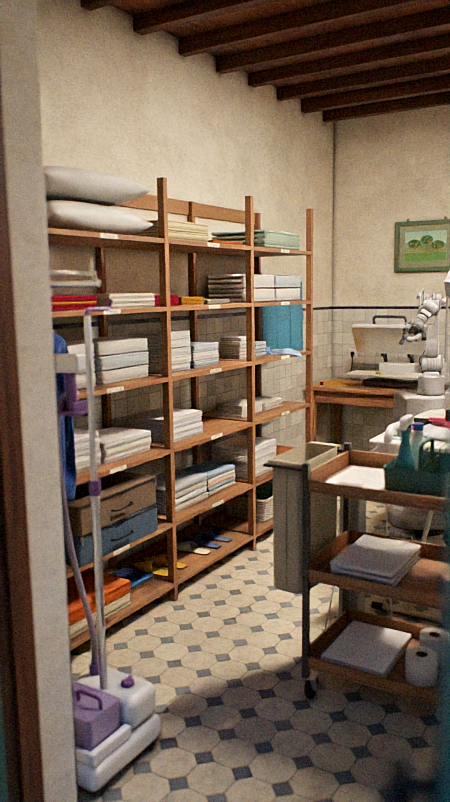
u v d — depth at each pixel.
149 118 3.870
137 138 3.797
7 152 1.714
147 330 3.750
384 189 5.772
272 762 2.384
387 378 5.467
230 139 4.578
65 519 2.465
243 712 2.668
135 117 3.771
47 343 1.869
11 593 1.756
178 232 3.533
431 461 2.584
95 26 3.470
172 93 4.028
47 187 2.791
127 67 3.689
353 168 5.883
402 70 4.569
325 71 4.437
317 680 2.768
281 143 5.164
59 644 1.989
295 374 5.625
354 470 2.788
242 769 2.351
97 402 3.671
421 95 5.291
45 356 1.867
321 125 5.713
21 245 1.771
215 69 4.377
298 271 5.547
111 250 3.684
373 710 2.669
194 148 4.247
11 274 1.701
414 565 2.716
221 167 4.512
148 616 3.468
